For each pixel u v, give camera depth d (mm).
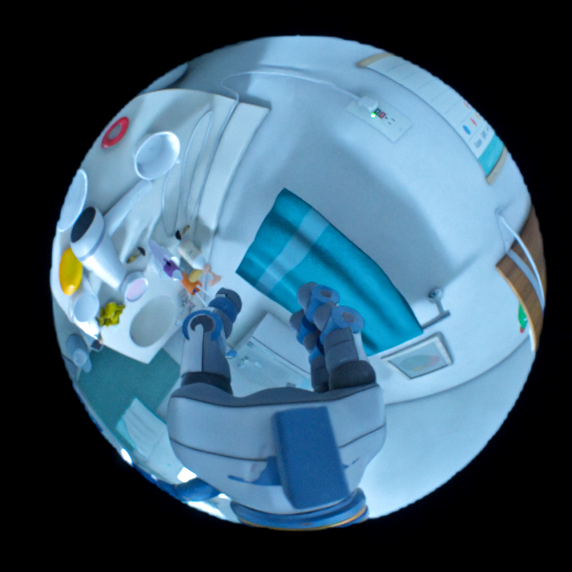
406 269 305
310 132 211
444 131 91
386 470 327
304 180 282
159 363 904
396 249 292
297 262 292
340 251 255
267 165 283
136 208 182
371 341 352
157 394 724
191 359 58
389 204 247
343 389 56
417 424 493
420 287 311
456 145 95
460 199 161
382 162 203
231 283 579
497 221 116
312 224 245
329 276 282
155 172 140
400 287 335
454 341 336
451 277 256
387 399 767
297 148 242
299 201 231
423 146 143
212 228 424
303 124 202
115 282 174
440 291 281
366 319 310
